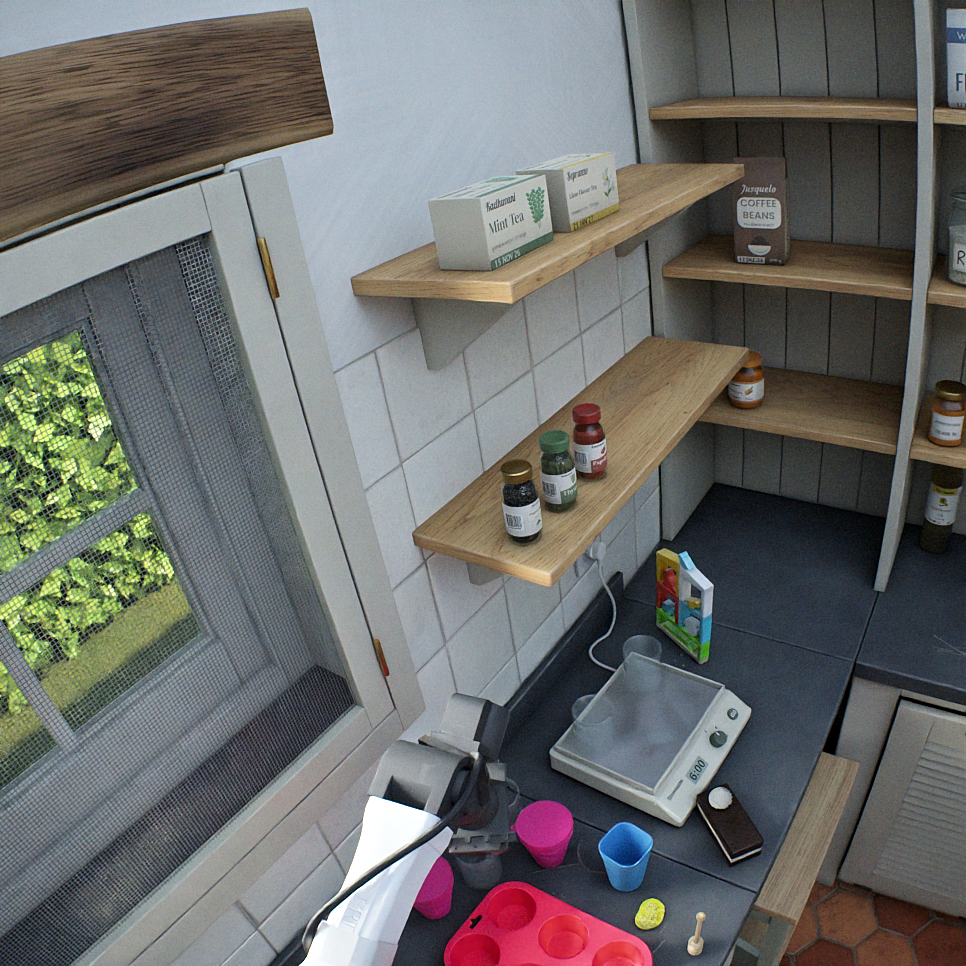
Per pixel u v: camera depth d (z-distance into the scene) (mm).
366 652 909
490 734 688
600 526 929
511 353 1068
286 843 849
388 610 928
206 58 587
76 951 626
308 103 690
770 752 1135
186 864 740
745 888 939
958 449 1199
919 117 945
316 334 748
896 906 1558
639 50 1154
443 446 983
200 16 573
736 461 1786
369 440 869
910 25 1066
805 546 1576
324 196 742
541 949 880
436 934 957
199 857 748
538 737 1257
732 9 1245
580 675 1370
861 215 1316
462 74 868
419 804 595
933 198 1037
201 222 612
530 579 871
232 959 824
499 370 1052
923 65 899
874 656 1261
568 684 1355
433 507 992
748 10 1228
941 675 1183
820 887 1668
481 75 896
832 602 1408
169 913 711
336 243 770
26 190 492
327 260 766
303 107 687
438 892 924
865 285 1142
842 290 1172
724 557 1595
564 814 1006
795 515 1680
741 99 1248
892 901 1573
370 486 888
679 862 999
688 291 1489
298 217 722
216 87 604
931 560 1449
